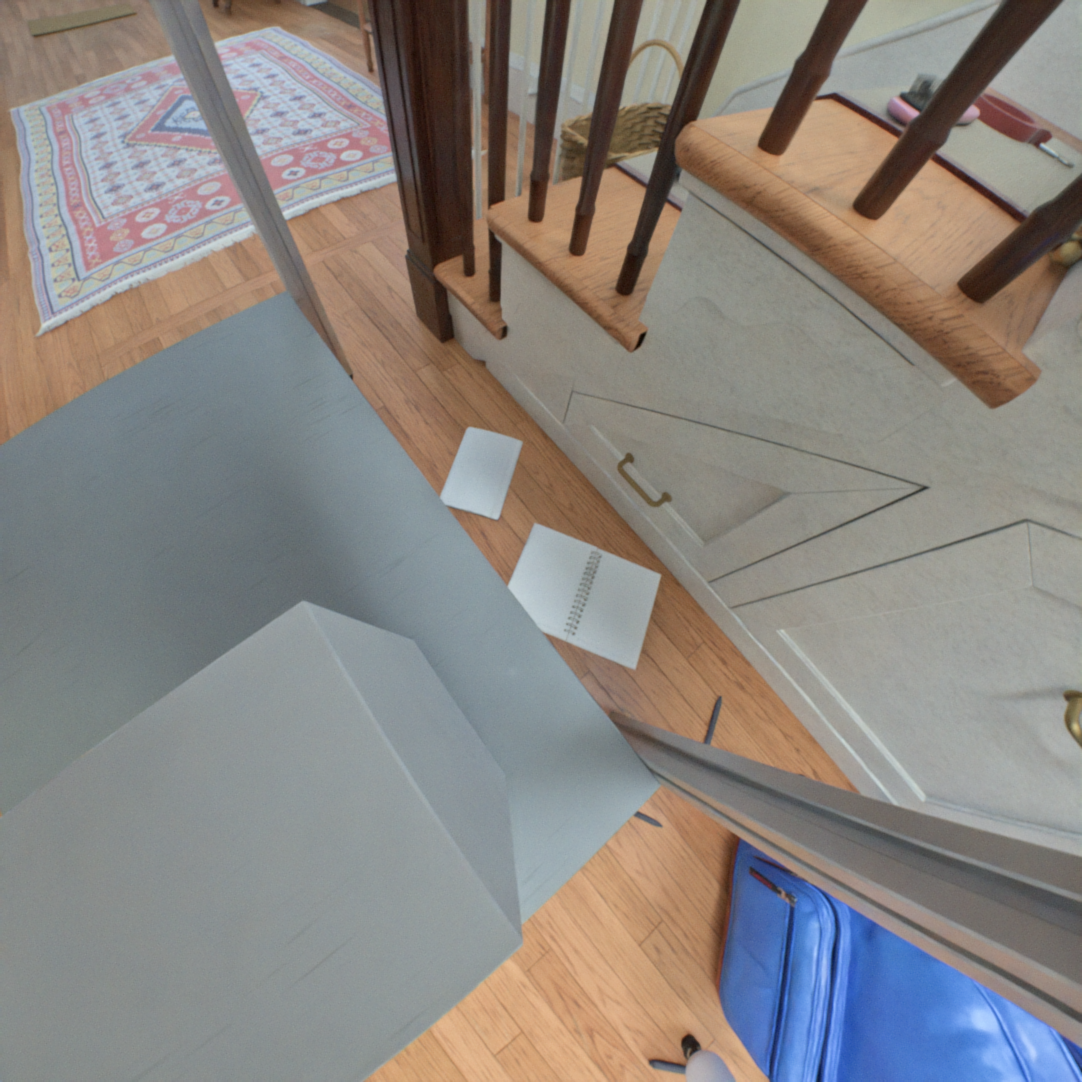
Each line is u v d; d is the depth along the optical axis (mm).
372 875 154
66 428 526
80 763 155
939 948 129
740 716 685
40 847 140
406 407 867
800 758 665
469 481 801
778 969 397
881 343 276
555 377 714
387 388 882
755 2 741
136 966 129
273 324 629
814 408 355
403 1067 460
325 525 507
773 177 258
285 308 644
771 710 693
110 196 1099
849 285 259
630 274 452
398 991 139
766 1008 388
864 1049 297
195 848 150
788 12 713
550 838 401
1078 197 161
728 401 431
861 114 344
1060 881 100
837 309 288
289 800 161
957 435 270
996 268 206
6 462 496
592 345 563
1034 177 348
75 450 514
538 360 705
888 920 153
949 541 325
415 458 821
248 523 498
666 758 384
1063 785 337
